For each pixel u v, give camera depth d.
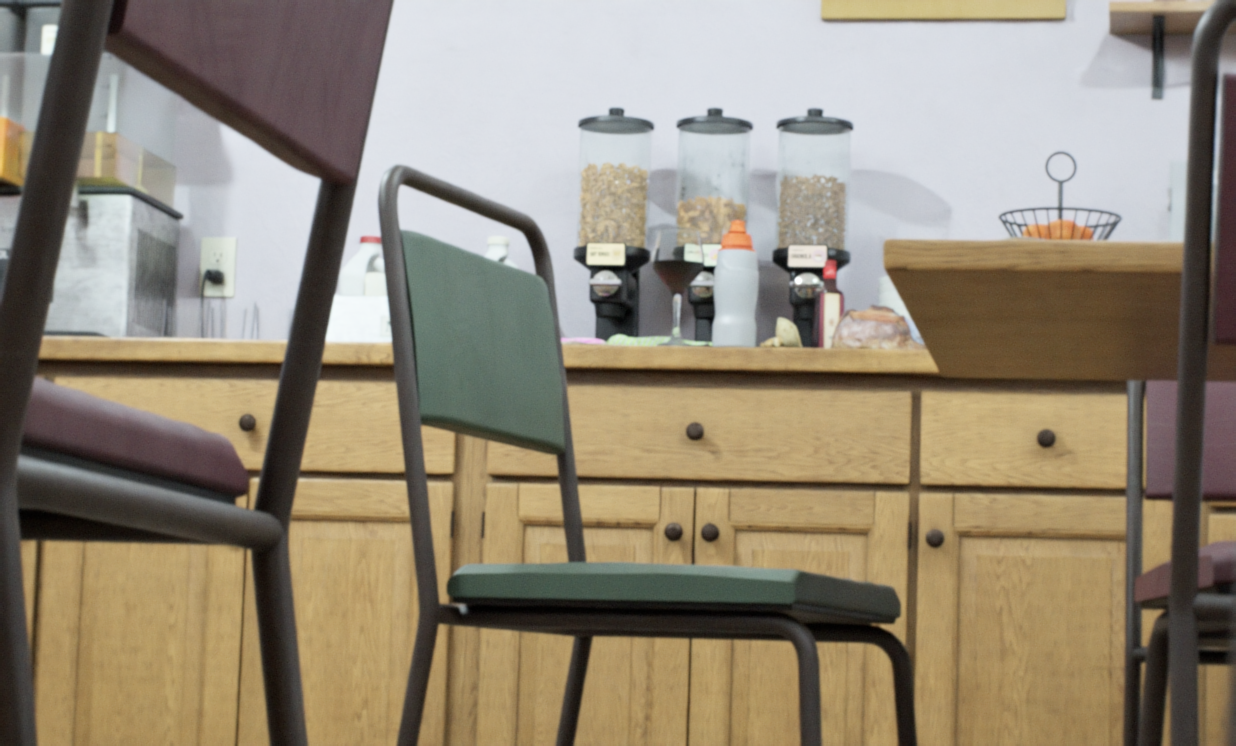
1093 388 5.187
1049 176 5.657
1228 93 2.379
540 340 3.587
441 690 5.281
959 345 3.471
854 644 5.187
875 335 5.242
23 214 1.378
